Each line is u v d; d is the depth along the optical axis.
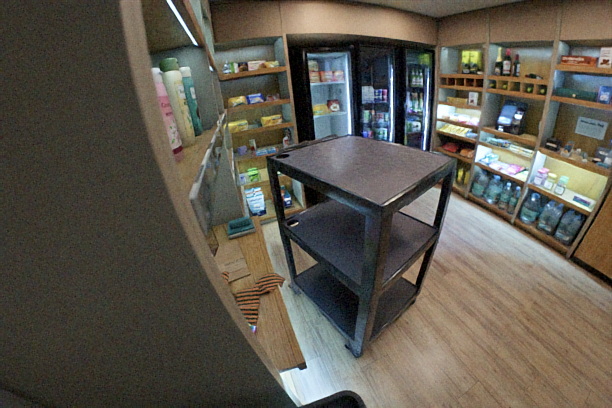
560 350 0.733
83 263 0.111
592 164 0.996
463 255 1.627
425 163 0.783
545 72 1.314
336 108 2.272
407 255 0.880
